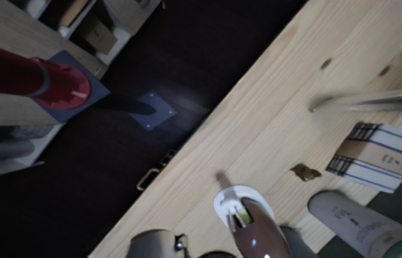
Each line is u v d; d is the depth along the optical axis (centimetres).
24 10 53.2
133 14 84.5
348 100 16.0
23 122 76.1
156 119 111.1
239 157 22.5
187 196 23.0
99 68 92.3
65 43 66.3
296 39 20.8
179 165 22.4
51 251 122.5
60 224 120.0
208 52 107.8
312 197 23.4
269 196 23.4
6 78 23.9
